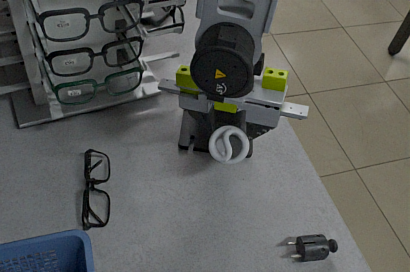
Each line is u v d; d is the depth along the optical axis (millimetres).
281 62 2207
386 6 2675
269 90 541
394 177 1810
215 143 603
